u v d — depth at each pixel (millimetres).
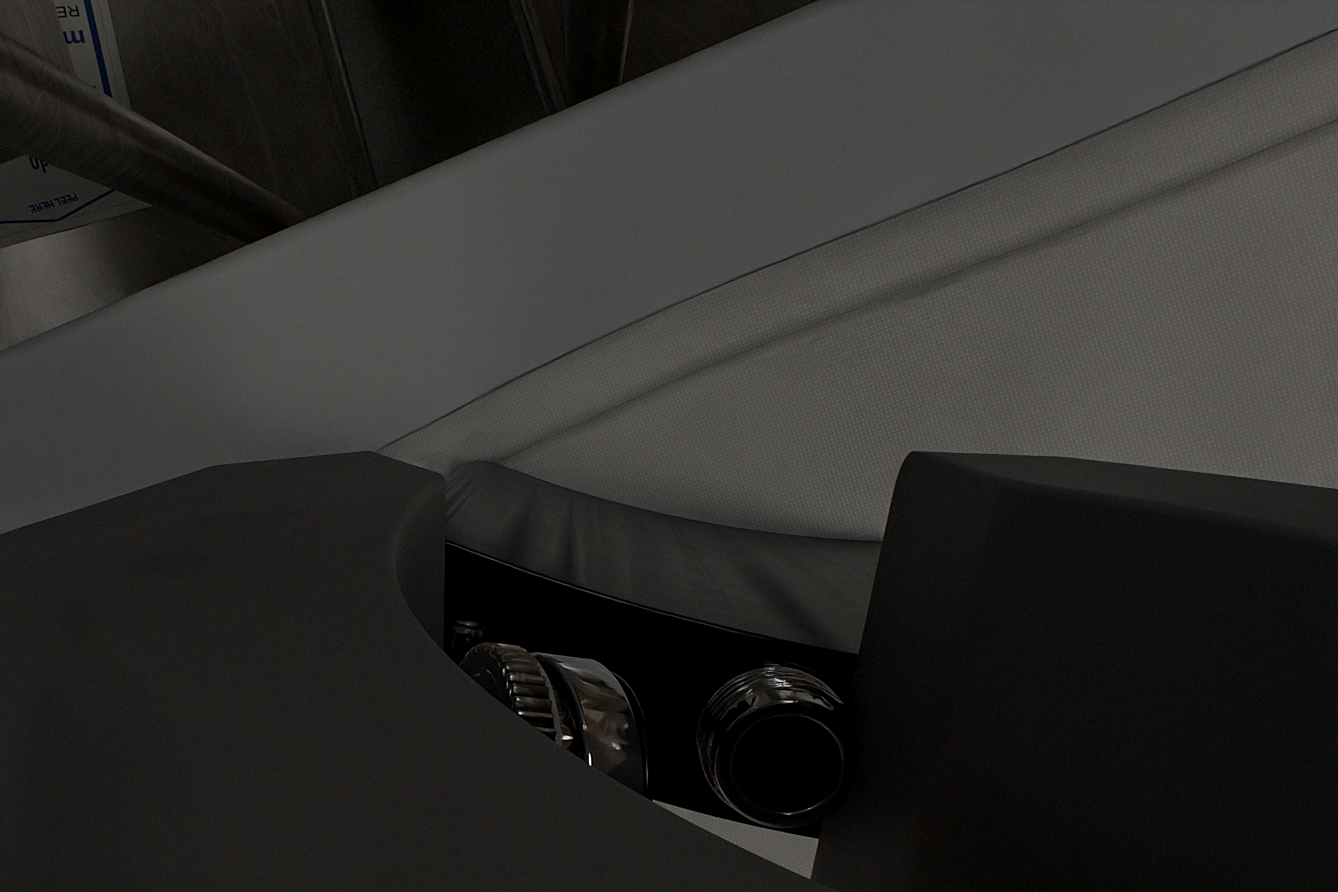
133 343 215
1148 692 57
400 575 54
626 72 712
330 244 202
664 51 705
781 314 188
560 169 191
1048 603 63
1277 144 168
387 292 202
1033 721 65
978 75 174
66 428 222
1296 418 176
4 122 244
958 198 178
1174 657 55
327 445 211
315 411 210
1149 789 58
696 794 114
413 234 198
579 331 197
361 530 52
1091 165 173
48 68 255
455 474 183
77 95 267
